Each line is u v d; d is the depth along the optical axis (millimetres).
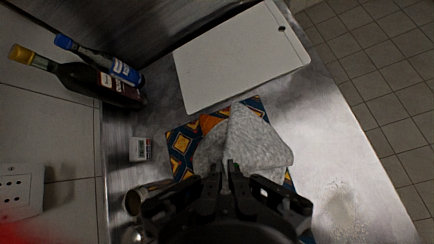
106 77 362
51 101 315
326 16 1229
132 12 367
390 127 937
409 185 848
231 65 396
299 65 337
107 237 314
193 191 135
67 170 300
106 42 419
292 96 340
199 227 55
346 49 1125
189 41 467
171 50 521
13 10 299
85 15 339
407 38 997
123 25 390
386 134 937
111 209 338
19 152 244
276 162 270
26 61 240
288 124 331
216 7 419
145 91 503
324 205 278
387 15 1071
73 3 310
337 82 1102
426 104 893
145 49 484
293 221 92
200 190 136
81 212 296
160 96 474
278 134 334
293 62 343
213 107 402
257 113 359
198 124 406
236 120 289
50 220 250
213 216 84
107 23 372
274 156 265
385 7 1085
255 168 234
